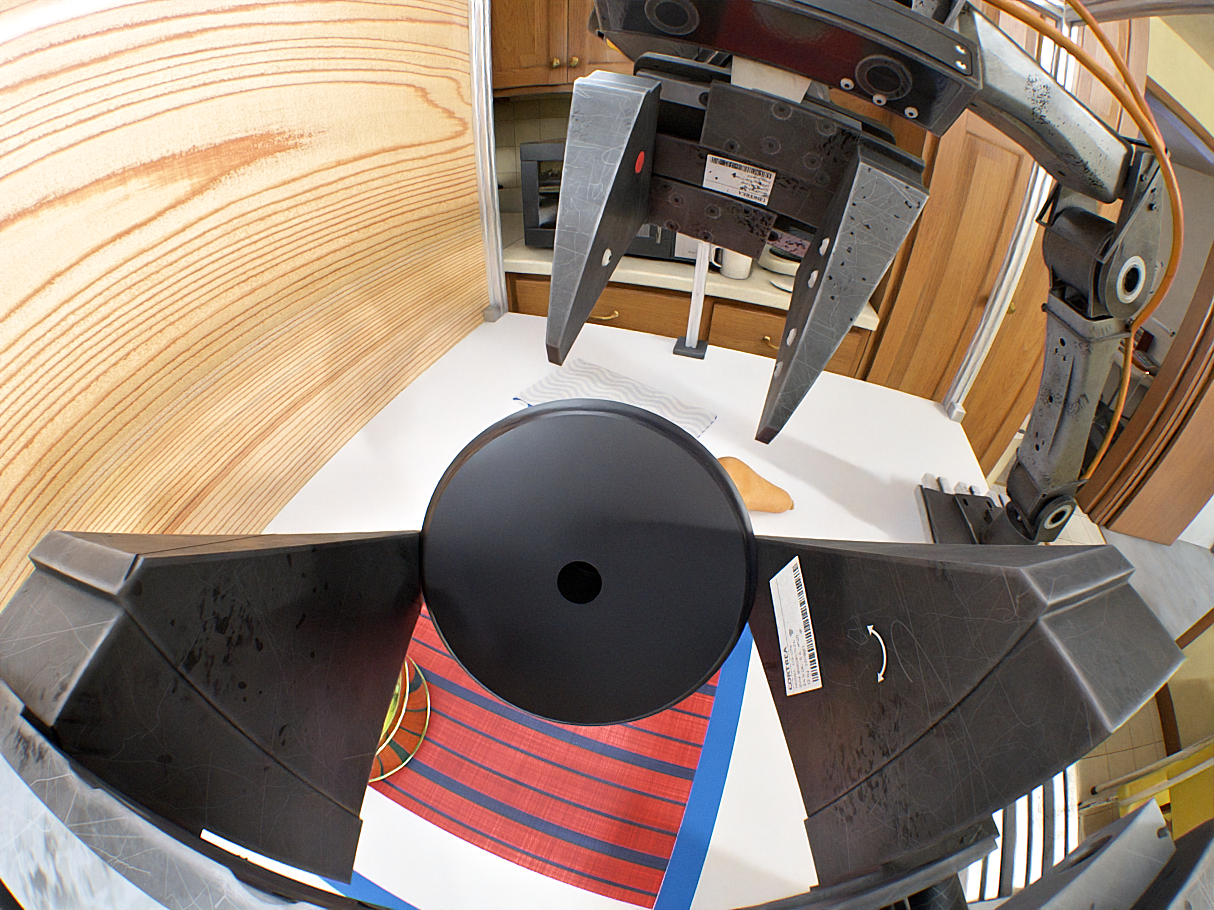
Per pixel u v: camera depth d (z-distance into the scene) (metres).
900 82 0.082
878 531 0.497
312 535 0.071
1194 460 0.971
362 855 0.227
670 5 0.089
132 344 0.257
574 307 0.136
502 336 0.851
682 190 0.159
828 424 0.661
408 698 0.295
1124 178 0.113
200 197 0.278
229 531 0.416
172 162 0.230
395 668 0.083
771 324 1.039
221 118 0.256
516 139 1.402
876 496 0.543
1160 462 1.110
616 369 0.760
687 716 0.341
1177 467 1.055
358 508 0.509
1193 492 1.048
